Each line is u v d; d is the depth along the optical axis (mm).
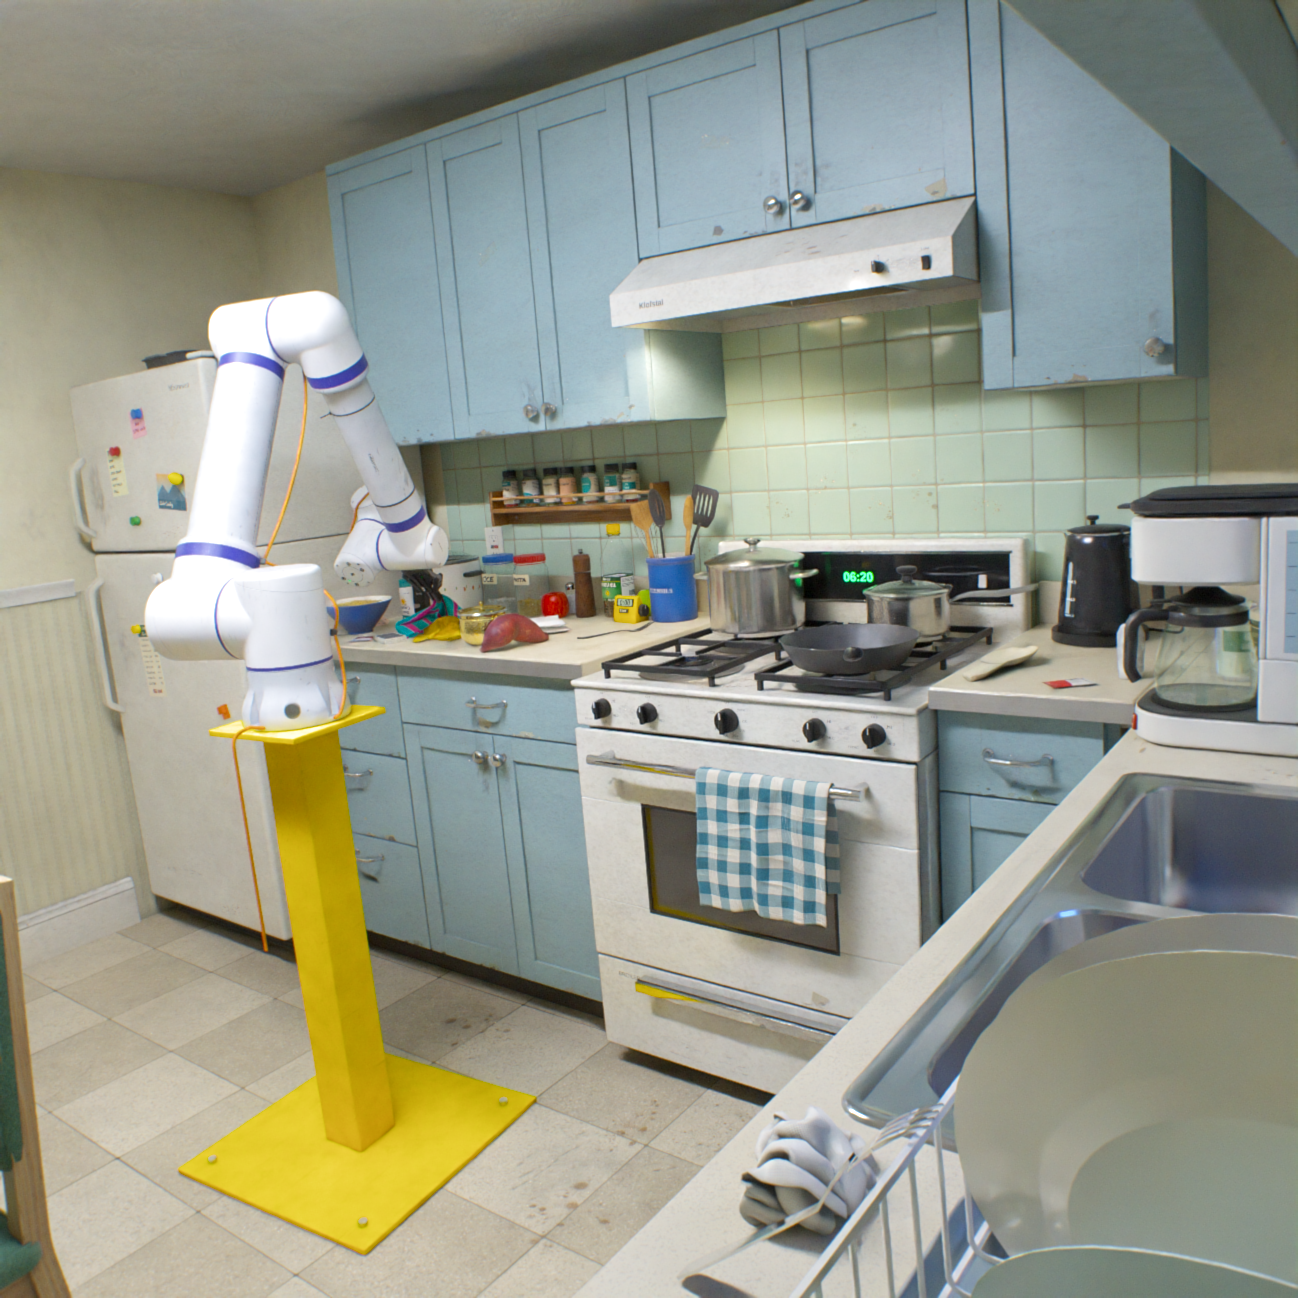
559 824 2500
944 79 1948
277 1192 2053
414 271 2828
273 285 3660
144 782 3284
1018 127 1898
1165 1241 379
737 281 2142
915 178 2016
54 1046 2682
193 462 2801
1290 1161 334
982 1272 564
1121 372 1874
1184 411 2111
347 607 2879
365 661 2738
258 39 2306
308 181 3461
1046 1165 406
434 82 2694
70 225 3162
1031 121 1883
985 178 1942
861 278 1992
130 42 2242
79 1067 2575
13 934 1256
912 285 2244
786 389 2612
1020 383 1979
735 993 2186
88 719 3288
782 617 2398
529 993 2791
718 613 2435
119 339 3306
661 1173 2058
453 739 2645
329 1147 2187
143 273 3355
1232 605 1467
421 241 2782
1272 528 1299
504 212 2615
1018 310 1963
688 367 2579
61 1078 2530
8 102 2503
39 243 3093
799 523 2662
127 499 3030
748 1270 585
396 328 2906
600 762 2191
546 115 2478
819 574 2549
